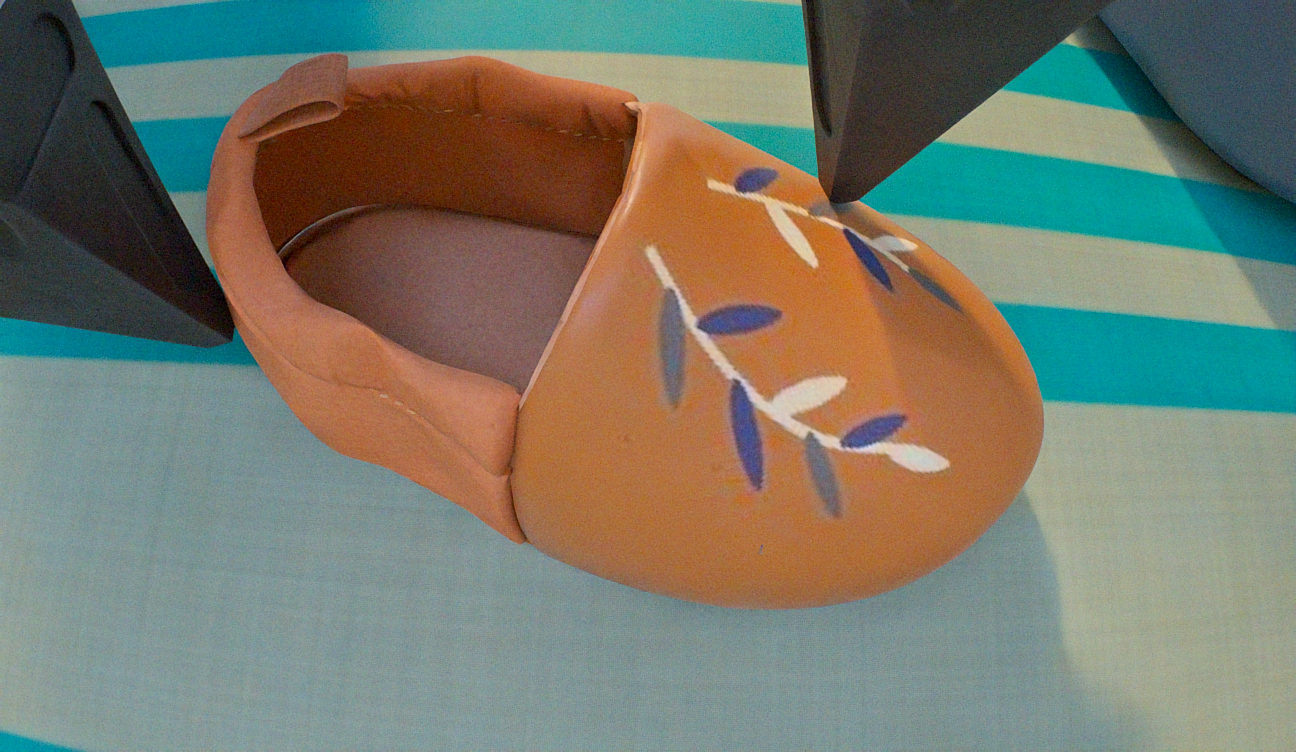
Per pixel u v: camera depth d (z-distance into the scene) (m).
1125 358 0.155
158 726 0.125
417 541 0.139
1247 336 0.158
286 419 0.146
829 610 0.136
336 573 0.136
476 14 0.185
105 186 0.099
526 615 0.134
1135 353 0.155
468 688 0.130
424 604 0.135
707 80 0.178
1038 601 0.136
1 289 0.096
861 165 0.113
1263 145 0.152
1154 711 0.128
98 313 0.109
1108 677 0.131
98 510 0.138
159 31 0.185
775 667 0.132
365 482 0.142
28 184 0.083
